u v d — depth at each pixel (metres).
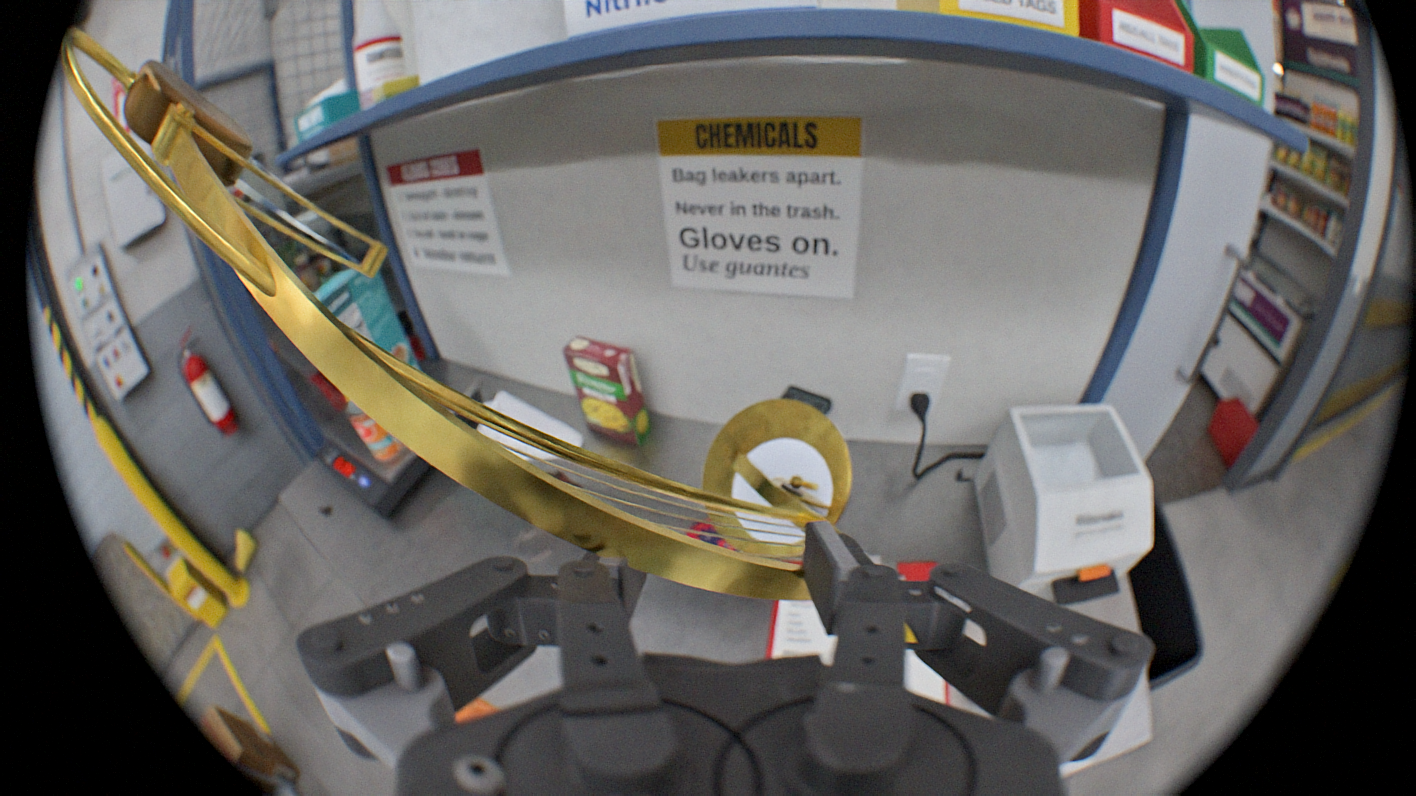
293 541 0.938
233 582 0.508
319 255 1.100
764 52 0.344
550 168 0.590
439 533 0.484
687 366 0.688
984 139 0.417
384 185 0.724
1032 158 0.406
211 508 0.652
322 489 0.496
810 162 0.487
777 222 0.532
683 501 0.580
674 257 0.596
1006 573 0.345
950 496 0.526
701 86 0.483
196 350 0.786
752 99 0.475
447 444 0.076
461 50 0.307
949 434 0.613
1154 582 0.345
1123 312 0.424
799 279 0.559
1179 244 0.508
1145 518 0.263
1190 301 0.535
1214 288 0.496
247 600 0.520
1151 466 1.100
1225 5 0.257
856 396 0.625
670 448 0.682
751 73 0.461
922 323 0.541
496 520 0.527
